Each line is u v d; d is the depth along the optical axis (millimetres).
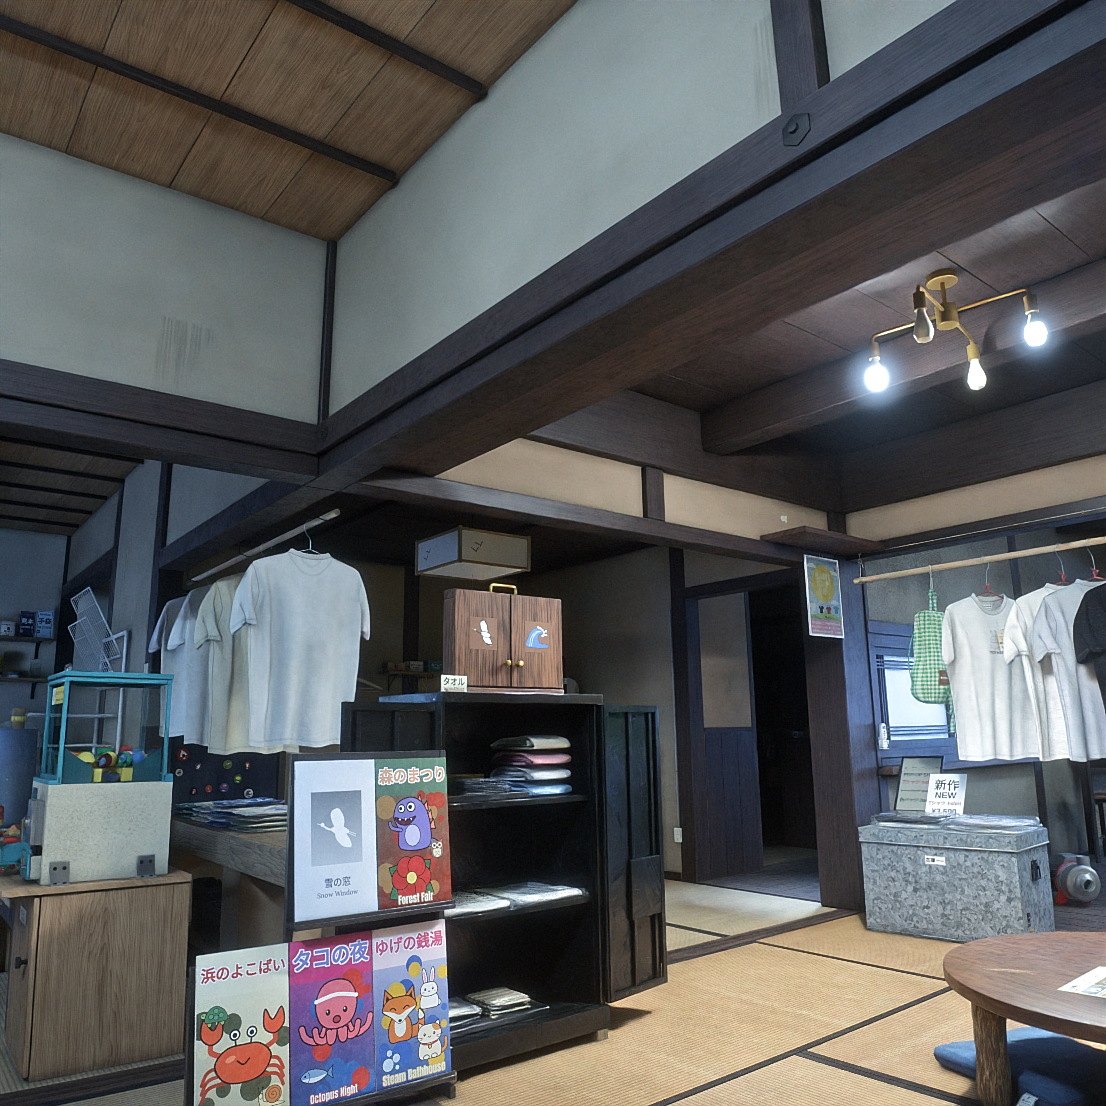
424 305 2462
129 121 2408
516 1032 2368
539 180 2073
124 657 4625
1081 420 3774
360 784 2176
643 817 2858
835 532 4230
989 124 1205
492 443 2776
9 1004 2462
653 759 2944
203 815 4130
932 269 2818
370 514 4931
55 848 2369
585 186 1924
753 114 1547
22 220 2429
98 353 2502
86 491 5536
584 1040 2547
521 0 2035
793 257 1700
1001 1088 1986
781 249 1532
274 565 3174
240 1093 1848
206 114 2393
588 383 2310
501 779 2603
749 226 1487
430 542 4733
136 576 4728
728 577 5311
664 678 5630
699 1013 2774
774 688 11590
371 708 2272
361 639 6086
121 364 2538
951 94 1209
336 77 2273
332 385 2918
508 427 2633
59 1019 2272
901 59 1253
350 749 2230
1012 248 2694
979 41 1157
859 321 3188
